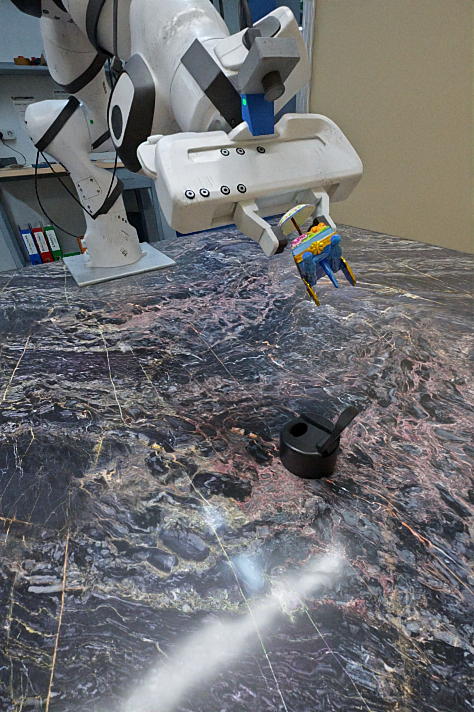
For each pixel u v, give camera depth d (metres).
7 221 2.808
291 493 0.358
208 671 0.244
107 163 2.498
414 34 0.900
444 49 0.855
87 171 0.845
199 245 1.150
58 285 0.897
